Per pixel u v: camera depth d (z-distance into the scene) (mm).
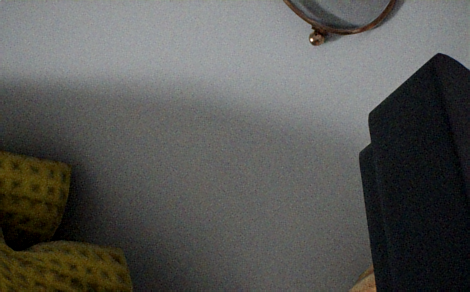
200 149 279
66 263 269
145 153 286
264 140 271
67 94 289
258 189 277
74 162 296
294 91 264
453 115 64
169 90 277
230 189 280
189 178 284
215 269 290
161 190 288
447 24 244
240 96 270
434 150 62
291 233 278
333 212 271
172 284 297
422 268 56
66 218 303
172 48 272
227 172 279
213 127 276
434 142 62
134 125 284
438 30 245
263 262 284
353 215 269
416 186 61
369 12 250
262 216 279
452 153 60
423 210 59
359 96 258
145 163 287
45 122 295
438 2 243
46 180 282
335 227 272
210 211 285
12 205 278
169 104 278
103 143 290
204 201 284
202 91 273
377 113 69
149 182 289
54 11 282
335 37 255
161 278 298
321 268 278
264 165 274
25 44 289
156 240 294
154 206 291
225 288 291
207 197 283
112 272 276
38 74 291
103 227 300
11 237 281
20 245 284
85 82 286
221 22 265
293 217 276
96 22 278
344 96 259
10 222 279
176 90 276
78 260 271
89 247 276
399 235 59
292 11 257
